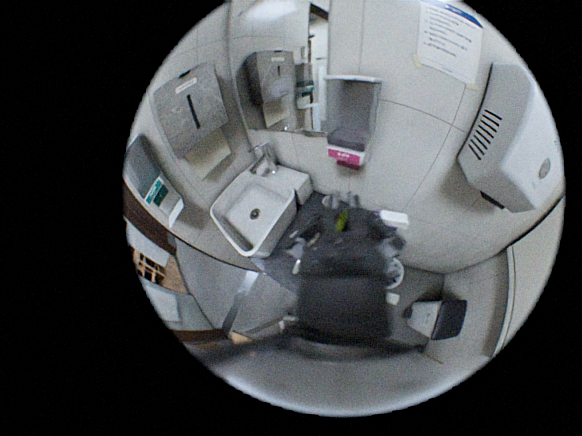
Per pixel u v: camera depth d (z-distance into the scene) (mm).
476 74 80
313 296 59
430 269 914
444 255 632
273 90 297
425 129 249
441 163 287
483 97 106
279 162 598
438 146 260
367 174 437
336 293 58
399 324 649
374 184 458
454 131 210
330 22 111
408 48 124
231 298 636
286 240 112
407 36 100
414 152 307
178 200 218
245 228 466
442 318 361
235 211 515
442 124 217
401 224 273
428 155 292
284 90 291
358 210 149
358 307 52
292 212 505
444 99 173
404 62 155
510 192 100
